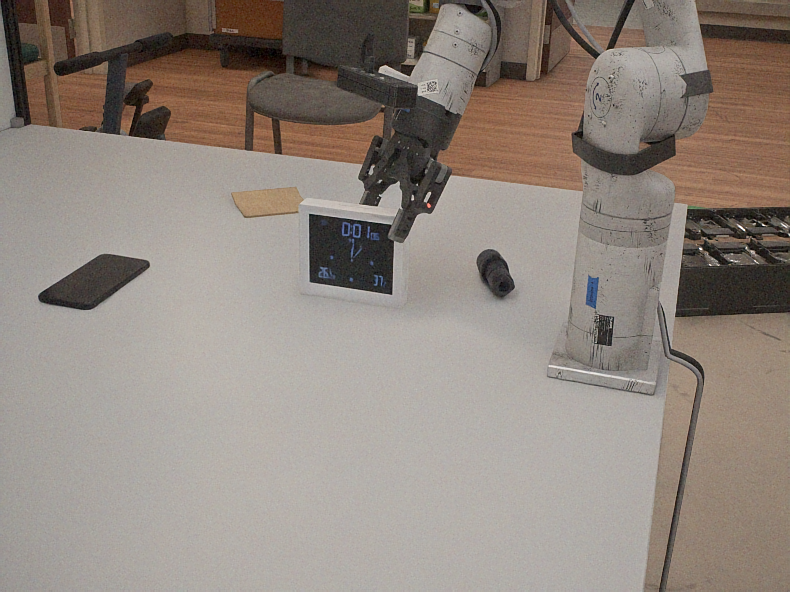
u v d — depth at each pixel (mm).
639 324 993
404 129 1099
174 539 764
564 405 972
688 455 1050
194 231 1394
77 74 5709
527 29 5817
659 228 953
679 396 2409
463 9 1084
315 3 3558
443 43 1086
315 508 806
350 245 1162
